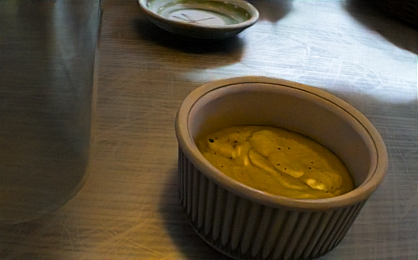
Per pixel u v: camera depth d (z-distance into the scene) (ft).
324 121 0.709
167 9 1.231
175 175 0.711
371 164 0.585
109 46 1.065
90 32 1.122
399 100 1.044
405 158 0.836
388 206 0.709
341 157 0.696
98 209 0.624
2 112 0.783
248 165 0.651
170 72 0.992
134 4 1.331
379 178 0.536
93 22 1.179
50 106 0.821
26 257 0.528
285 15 1.428
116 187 0.668
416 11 1.570
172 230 0.613
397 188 0.753
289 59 1.138
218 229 0.558
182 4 1.271
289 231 0.518
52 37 1.074
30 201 0.613
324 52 1.215
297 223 0.510
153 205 0.649
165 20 1.050
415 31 1.566
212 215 0.554
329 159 0.693
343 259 0.602
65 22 1.162
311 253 0.563
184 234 0.610
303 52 1.191
